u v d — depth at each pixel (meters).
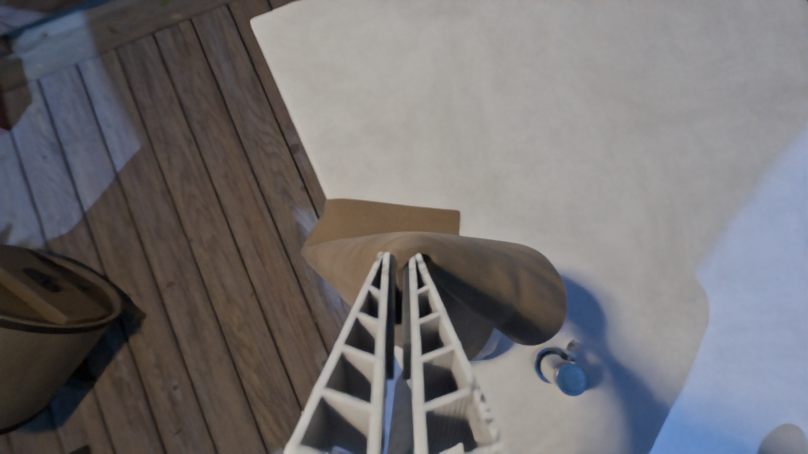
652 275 0.334
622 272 0.334
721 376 0.322
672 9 0.372
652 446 0.313
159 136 1.124
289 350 1.036
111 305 0.975
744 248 0.338
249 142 1.123
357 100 0.357
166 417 1.011
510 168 0.348
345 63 0.362
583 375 0.268
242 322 1.047
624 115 0.356
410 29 0.368
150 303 1.054
